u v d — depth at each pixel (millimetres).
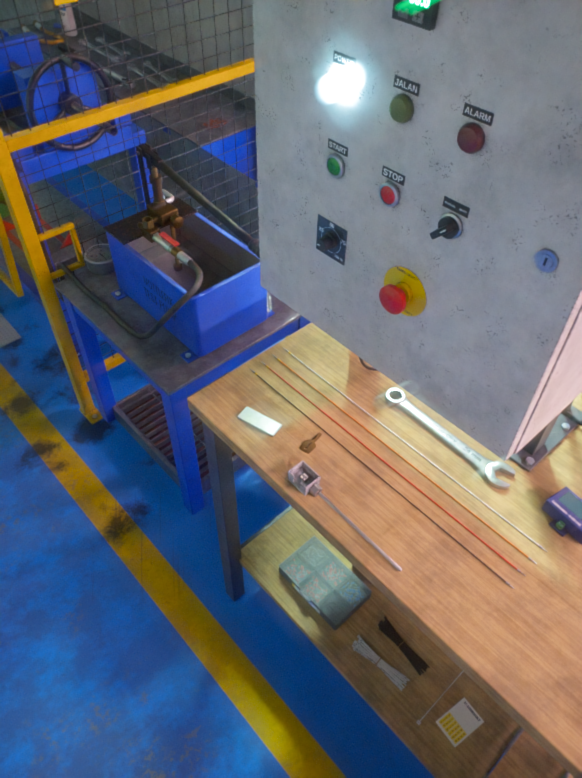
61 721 1595
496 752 1363
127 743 1563
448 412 862
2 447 2177
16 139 1569
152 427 2182
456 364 803
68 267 1894
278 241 966
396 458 1101
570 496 1019
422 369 858
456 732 1387
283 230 942
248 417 1154
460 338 774
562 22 512
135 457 2153
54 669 1680
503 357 737
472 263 702
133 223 1692
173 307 1473
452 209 685
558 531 1002
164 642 1729
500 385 763
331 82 713
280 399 1193
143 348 1658
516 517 1024
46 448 2175
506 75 568
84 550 1915
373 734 1581
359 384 1222
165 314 1490
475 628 899
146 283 1644
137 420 2200
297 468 1063
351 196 795
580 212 579
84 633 1744
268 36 767
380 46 653
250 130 2191
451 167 660
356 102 713
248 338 1689
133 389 2369
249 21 1997
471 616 911
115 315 1723
